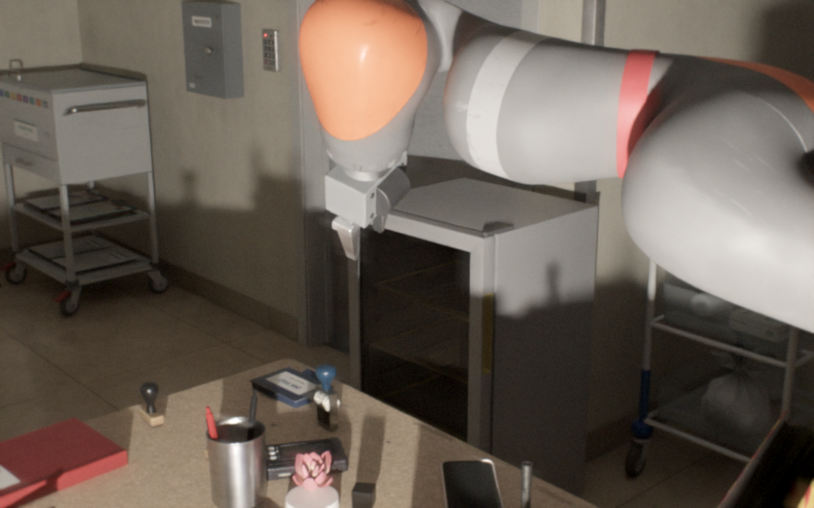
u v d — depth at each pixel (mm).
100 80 4346
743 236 728
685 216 742
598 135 874
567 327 2654
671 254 765
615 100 864
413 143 3468
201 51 4014
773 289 740
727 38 3133
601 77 866
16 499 1354
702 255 747
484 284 2377
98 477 1434
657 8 2859
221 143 4193
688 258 756
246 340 4049
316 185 3834
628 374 3145
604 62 873
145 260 4584
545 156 879
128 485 1412
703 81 824
